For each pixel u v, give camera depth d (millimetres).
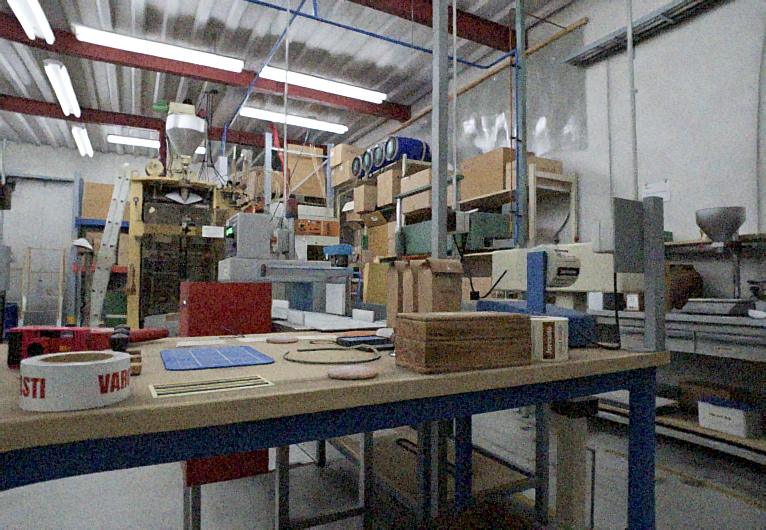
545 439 1867
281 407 572
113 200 5390
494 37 4390
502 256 1497
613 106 3633
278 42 4060
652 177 3341
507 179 3948
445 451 1532
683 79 3147
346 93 5399
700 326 2341
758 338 2110
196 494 1417
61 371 475
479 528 1245
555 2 4014
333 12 4221
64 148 8443
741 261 2814
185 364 757
